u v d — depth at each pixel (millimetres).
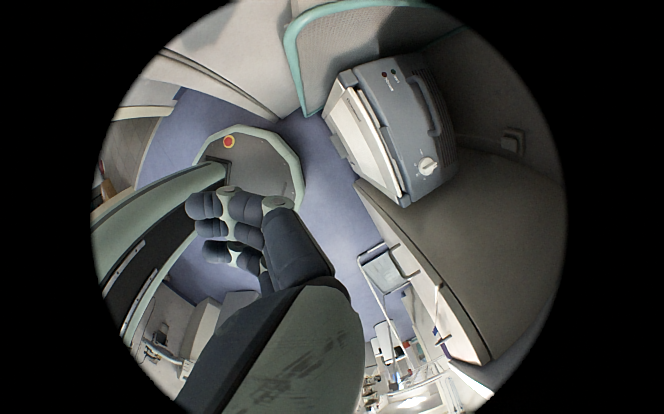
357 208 882
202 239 849
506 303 90
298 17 51
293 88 323
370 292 1394
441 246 239
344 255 1065
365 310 1618
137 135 337
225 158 431
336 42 131
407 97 203
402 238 316
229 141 397
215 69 90
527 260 91
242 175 474
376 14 61
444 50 155
